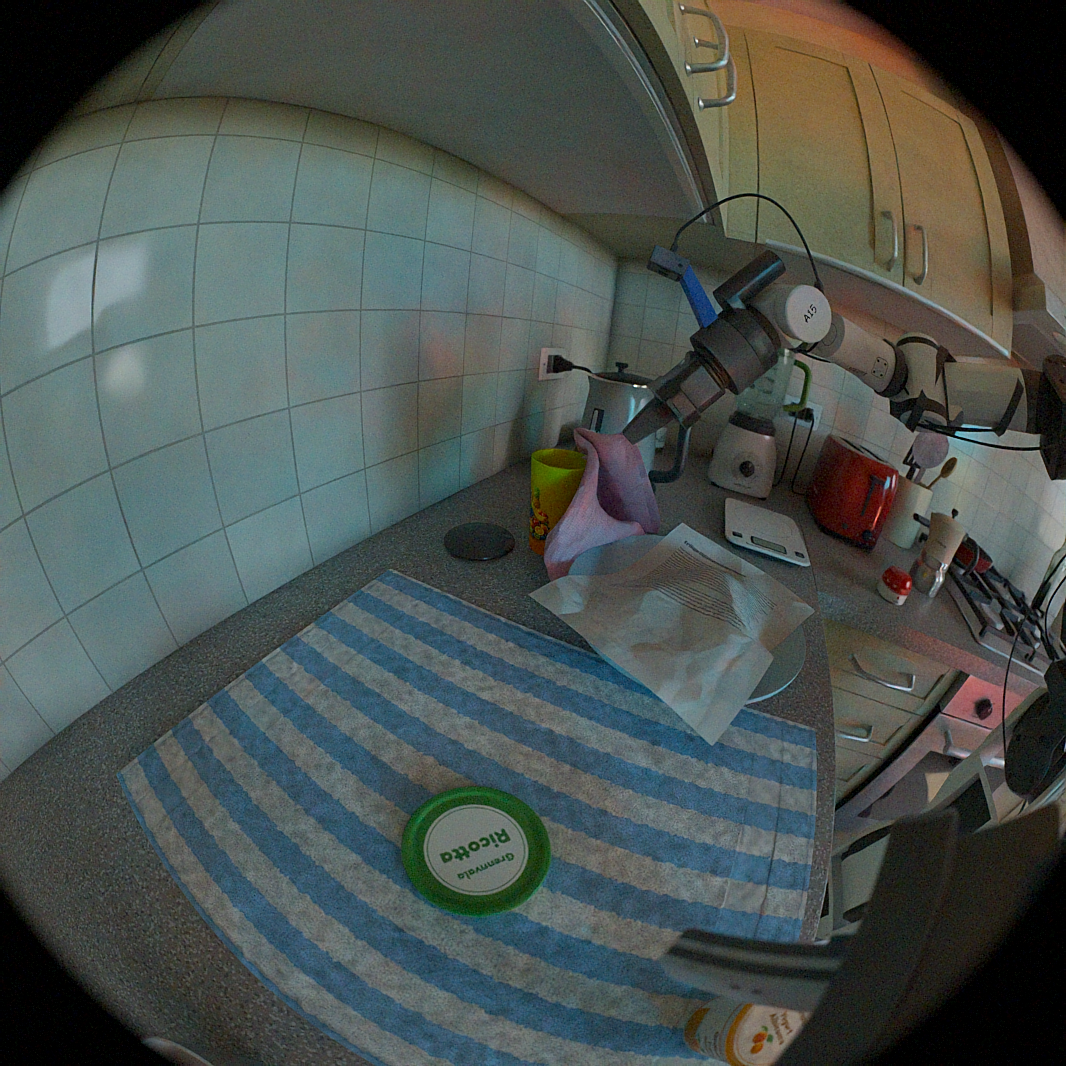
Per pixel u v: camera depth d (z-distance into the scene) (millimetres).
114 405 184
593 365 1024
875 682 471
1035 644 296
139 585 247
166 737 208
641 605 355
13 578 113
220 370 267
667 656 306
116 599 224
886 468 558
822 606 497
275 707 269
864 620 461
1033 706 139
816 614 444
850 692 543
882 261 387
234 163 162
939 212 229
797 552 554
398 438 512
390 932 140
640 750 275
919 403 304
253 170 183
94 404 165
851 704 546
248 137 152
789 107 294
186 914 98
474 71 163
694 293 353
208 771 200
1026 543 484
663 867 189
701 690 275
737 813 219
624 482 487
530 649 368
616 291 988
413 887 170
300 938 119
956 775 222
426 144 316
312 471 407
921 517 567
